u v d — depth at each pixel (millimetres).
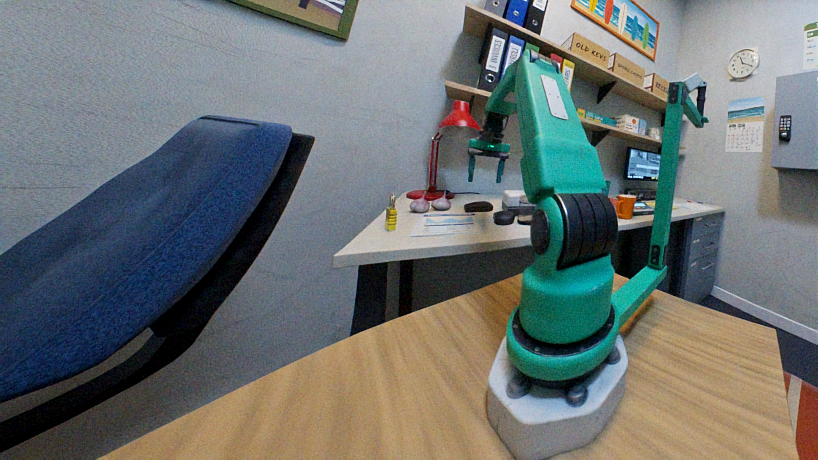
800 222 1247
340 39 599
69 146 435
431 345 237
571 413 167
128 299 292
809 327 1114
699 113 653
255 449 153
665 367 275
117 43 448
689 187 1859
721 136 1706
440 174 854
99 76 442
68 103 434
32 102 426
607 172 1561
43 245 361
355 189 646
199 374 507
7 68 422
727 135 1669
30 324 283
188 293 329
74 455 473
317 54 569
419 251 383
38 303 289
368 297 346
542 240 204
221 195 313
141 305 297
